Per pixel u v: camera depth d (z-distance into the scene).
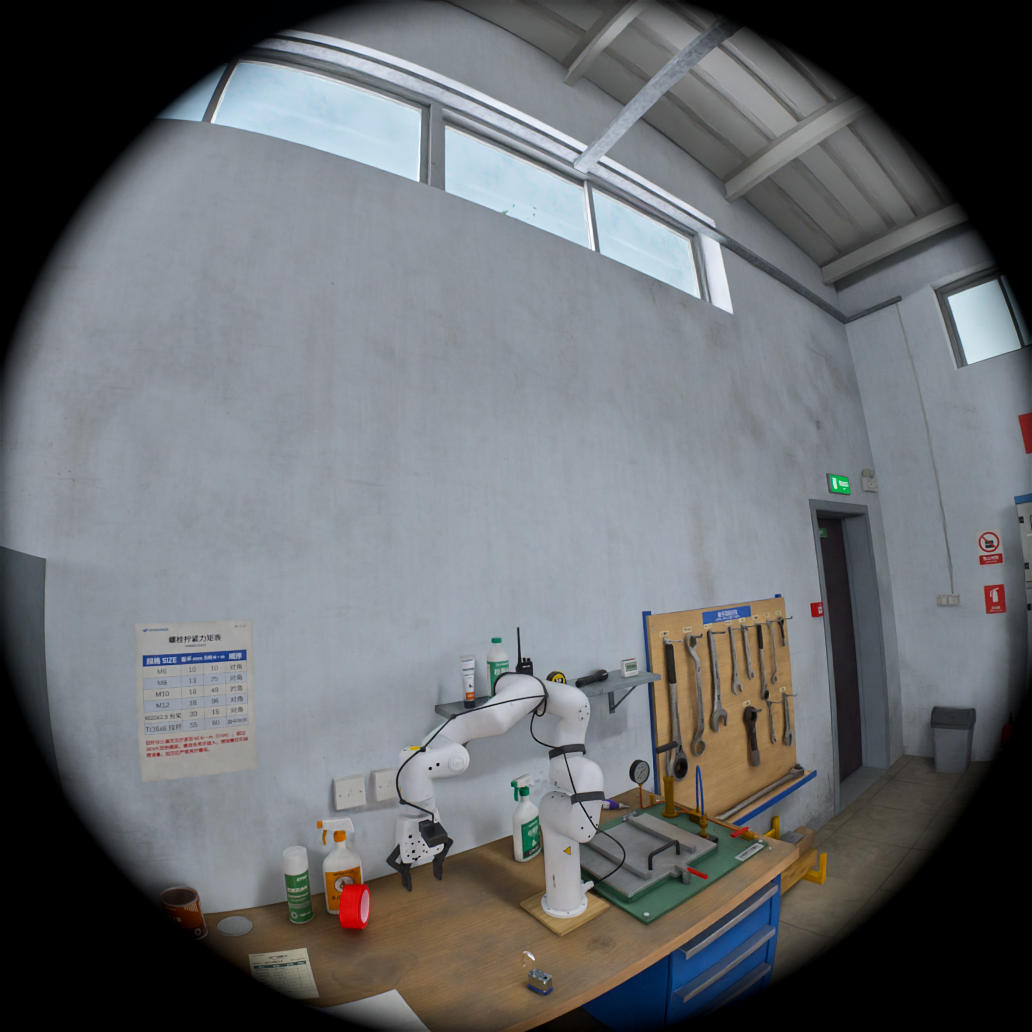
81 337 1.125
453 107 2.161
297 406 1.433
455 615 1.604
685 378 2.523
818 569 2.990
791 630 2.713
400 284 1.691
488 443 1.785
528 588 1.777
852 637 3.559
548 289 2.084
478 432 1.769
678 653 2.099
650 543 2.170
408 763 0.964
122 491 1.146
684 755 1.973
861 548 3.578
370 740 1.390
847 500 3.429
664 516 2.251
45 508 1.036
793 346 3.346
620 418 2.196
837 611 3.464
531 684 1.170
